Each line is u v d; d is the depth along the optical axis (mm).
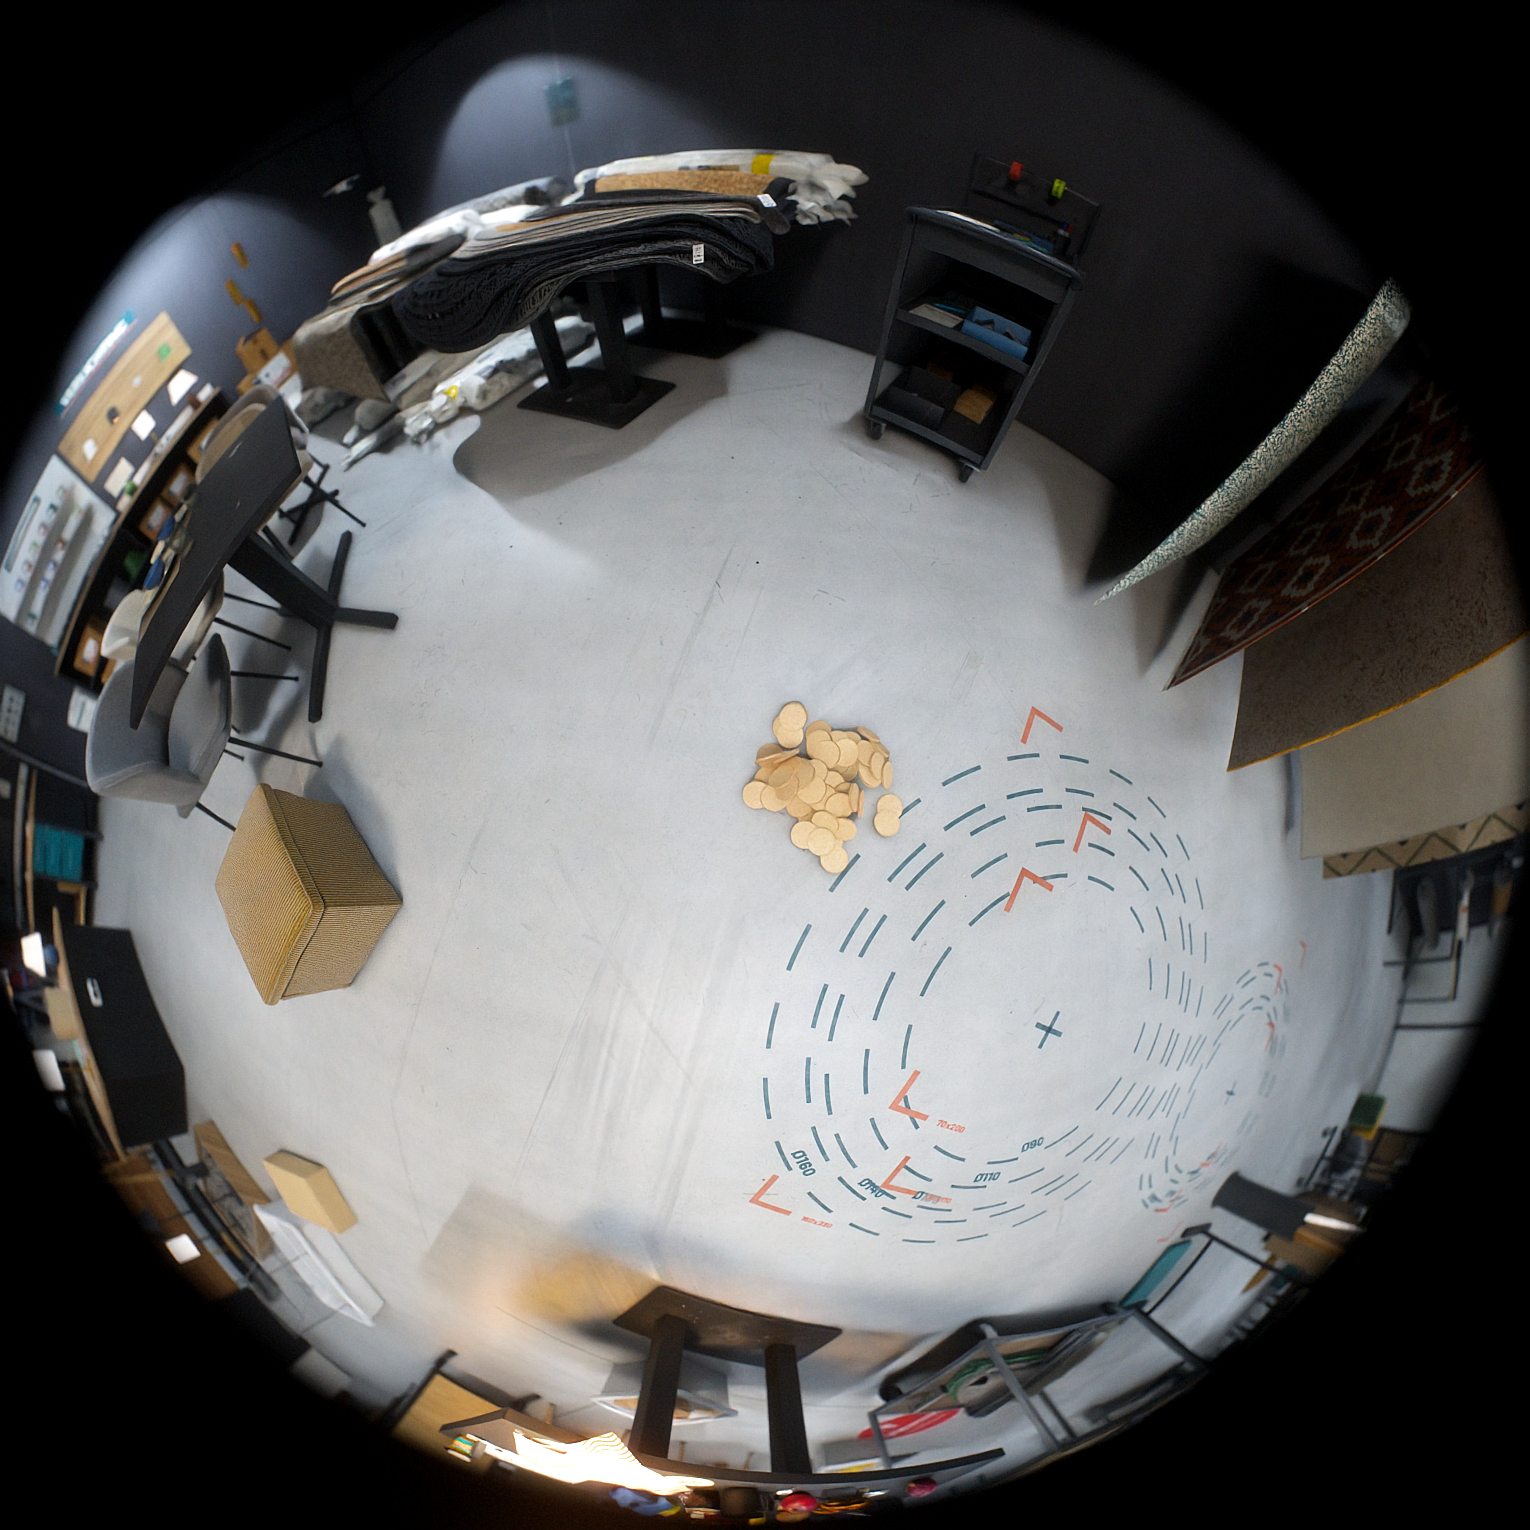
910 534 1324
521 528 1323
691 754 1108
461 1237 614
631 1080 870
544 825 1049
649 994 939
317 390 1554
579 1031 903
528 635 1201
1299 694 705
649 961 963
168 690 606
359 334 993
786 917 1000
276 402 682
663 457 1415
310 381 1441
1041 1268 562
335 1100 730
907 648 1201
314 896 644
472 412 1579
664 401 1530
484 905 984
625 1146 807
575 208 640
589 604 1229
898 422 1301
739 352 1670
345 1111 723
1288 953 859
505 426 1518
